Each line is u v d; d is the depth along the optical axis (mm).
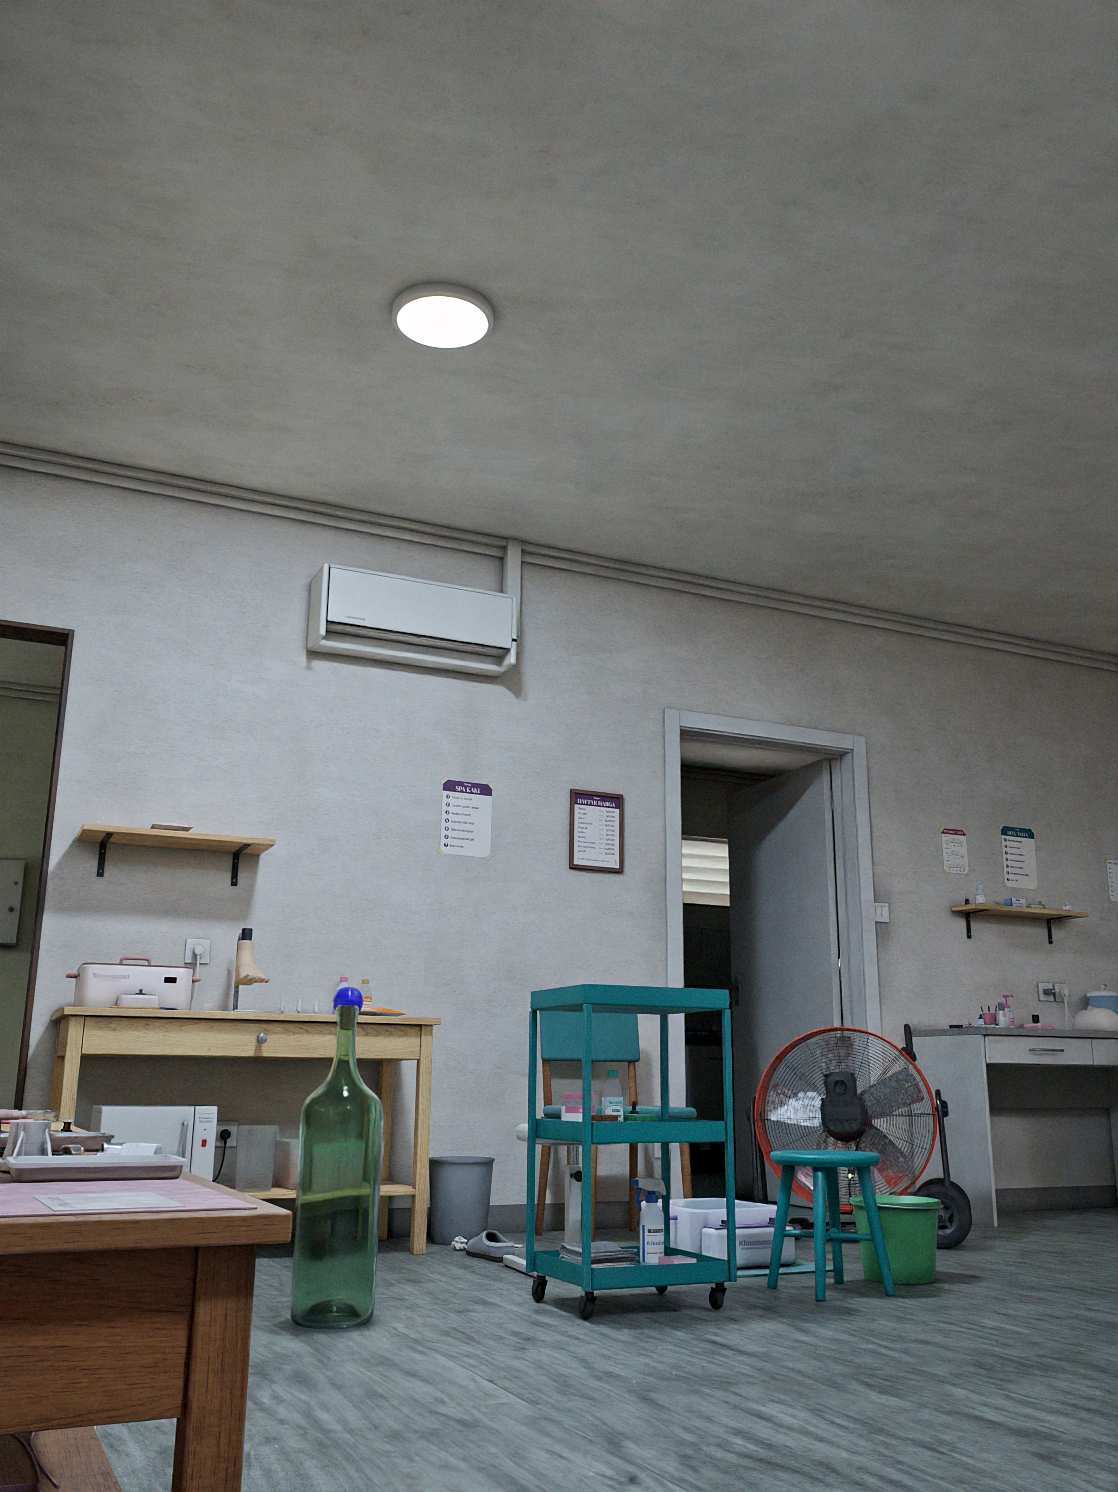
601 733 5488
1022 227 3449
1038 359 4075
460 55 2888
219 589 4927
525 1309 3204
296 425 4526
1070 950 6319
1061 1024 6188
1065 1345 2817
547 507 5154
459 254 3583
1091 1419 2191
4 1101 7034
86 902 4471
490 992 5015
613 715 5533
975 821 6252
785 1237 3947
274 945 4708
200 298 3795
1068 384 4218
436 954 4958
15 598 4604
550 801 5313
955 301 3777
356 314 3867
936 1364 2613
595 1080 5115
